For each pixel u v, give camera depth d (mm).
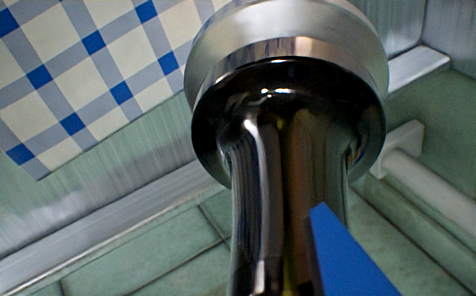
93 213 289
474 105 366
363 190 592
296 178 91
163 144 291
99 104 246
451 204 369
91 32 224
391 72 341
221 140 113
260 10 116
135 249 604
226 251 577
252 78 104
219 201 640
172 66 257
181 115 286
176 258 582
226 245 585
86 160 269
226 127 110
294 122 101
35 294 579
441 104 397
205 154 121
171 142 293
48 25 212
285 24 116
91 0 216
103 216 285
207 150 119
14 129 229
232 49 121
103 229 277
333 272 56
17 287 258
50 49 218
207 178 294
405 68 342
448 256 494
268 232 83
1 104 219
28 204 266
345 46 119
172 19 242
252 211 89
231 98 107
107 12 223
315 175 92
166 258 585
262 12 116
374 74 125
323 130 102
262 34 118
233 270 84
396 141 417
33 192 263
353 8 120
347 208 95
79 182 275
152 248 600
